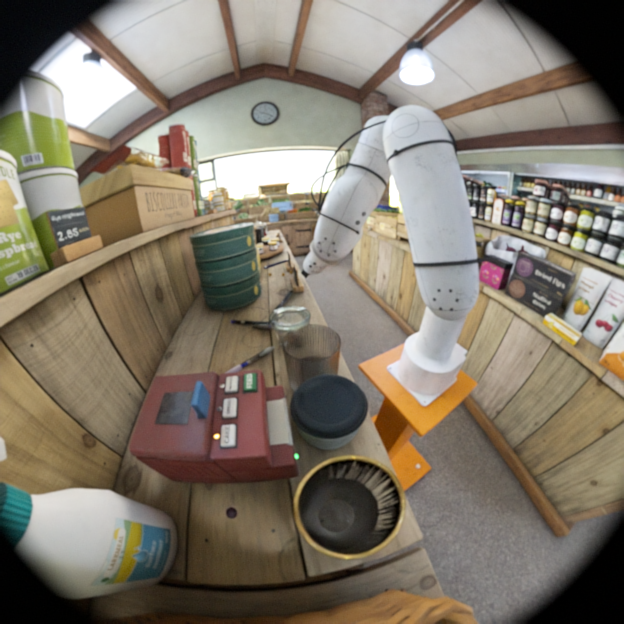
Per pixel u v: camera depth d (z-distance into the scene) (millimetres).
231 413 181
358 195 273
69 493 53
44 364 109
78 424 140
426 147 134
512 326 600
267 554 121
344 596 86
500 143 1926
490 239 868
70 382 143
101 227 301
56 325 133
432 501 511
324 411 210
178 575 84
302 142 2987
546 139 1133
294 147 3056
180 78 1478
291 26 1030
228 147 2776
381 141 228
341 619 53
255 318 526
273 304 585
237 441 159
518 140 1574
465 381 371
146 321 357
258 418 181
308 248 3261
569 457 274
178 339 458
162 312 432
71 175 148
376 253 1790
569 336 335
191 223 583
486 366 757
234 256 500
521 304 567
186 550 111
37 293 93
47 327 119
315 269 460
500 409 647
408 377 370
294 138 2917
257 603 79
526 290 537
